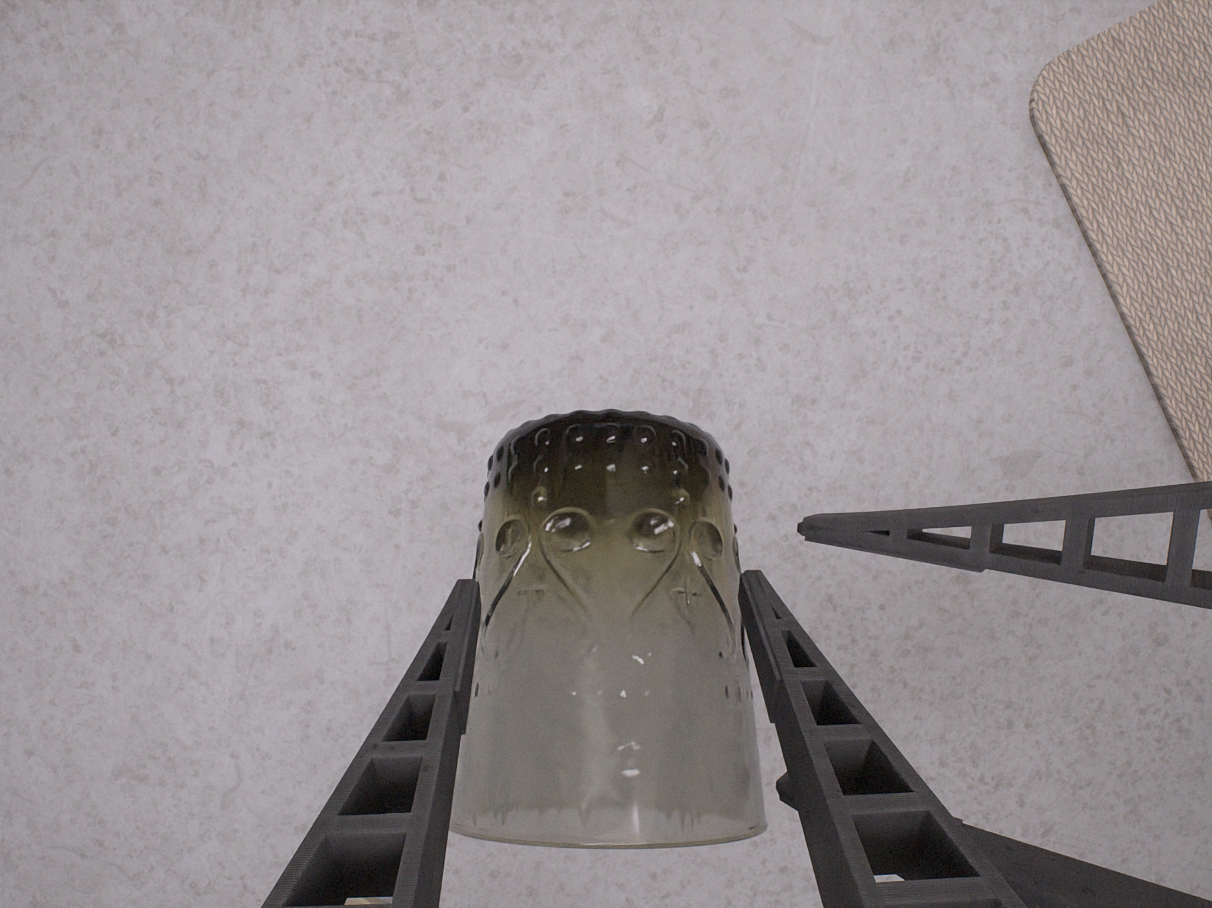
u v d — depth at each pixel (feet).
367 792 0.431
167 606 1.290
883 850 0.414
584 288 1.254
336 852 0.396
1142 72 1.230
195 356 1.248
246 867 1.342
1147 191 1.250
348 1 1.197
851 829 0.386
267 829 1.335
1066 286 1.275
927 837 0.400
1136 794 1.374
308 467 1.272
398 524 1.286
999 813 1.370
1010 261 1.268
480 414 1.271
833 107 1.235
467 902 1.360
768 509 1.300
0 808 1.319
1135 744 1.364
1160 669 1.350
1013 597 1.329
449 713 0.465
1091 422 1.300
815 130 1.238
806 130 1.237
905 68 1.231
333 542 1.286
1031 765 1.362
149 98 1.204
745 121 1.233
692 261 1.254
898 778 0.419
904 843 0.412
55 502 1.266
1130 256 1.260
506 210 1.238
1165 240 1.259
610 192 1.239
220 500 1.273
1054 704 1.351
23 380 1.244
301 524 1.281
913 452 1.297
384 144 1.222
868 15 1.221
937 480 1.303
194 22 1.194
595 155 1.233
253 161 1.219
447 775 0.451
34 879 1.334
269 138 1.216
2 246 1.221
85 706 1.304
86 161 1.211
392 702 0.471
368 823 0.394
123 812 1.325
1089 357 1.289
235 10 1.194
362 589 1.296
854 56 1.227
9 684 1.296
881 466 1.298
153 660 1.298
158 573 1.283
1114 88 1.231
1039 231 1.264
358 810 0.421
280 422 1.263
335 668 1.309
